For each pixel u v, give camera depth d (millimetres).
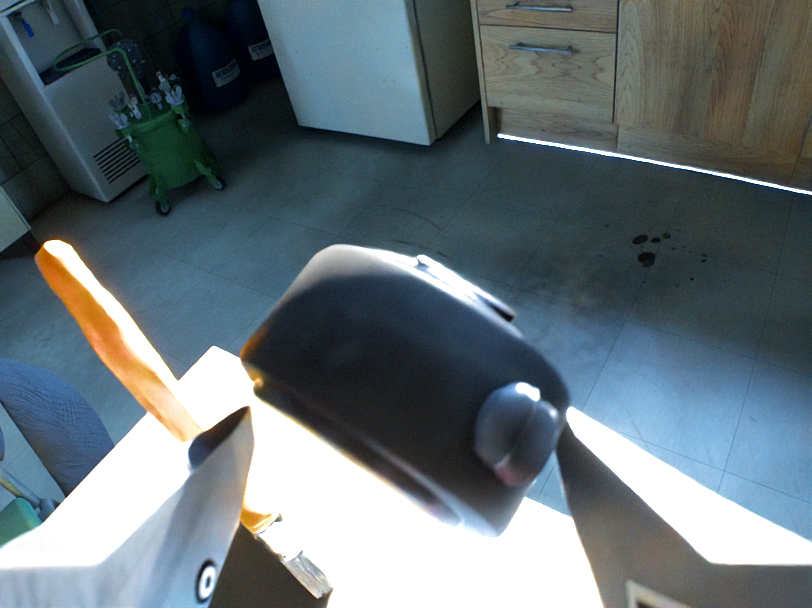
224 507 105
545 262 1532
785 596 55
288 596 308
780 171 1547
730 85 1411
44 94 1885
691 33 1378
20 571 54
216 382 433
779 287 1319
